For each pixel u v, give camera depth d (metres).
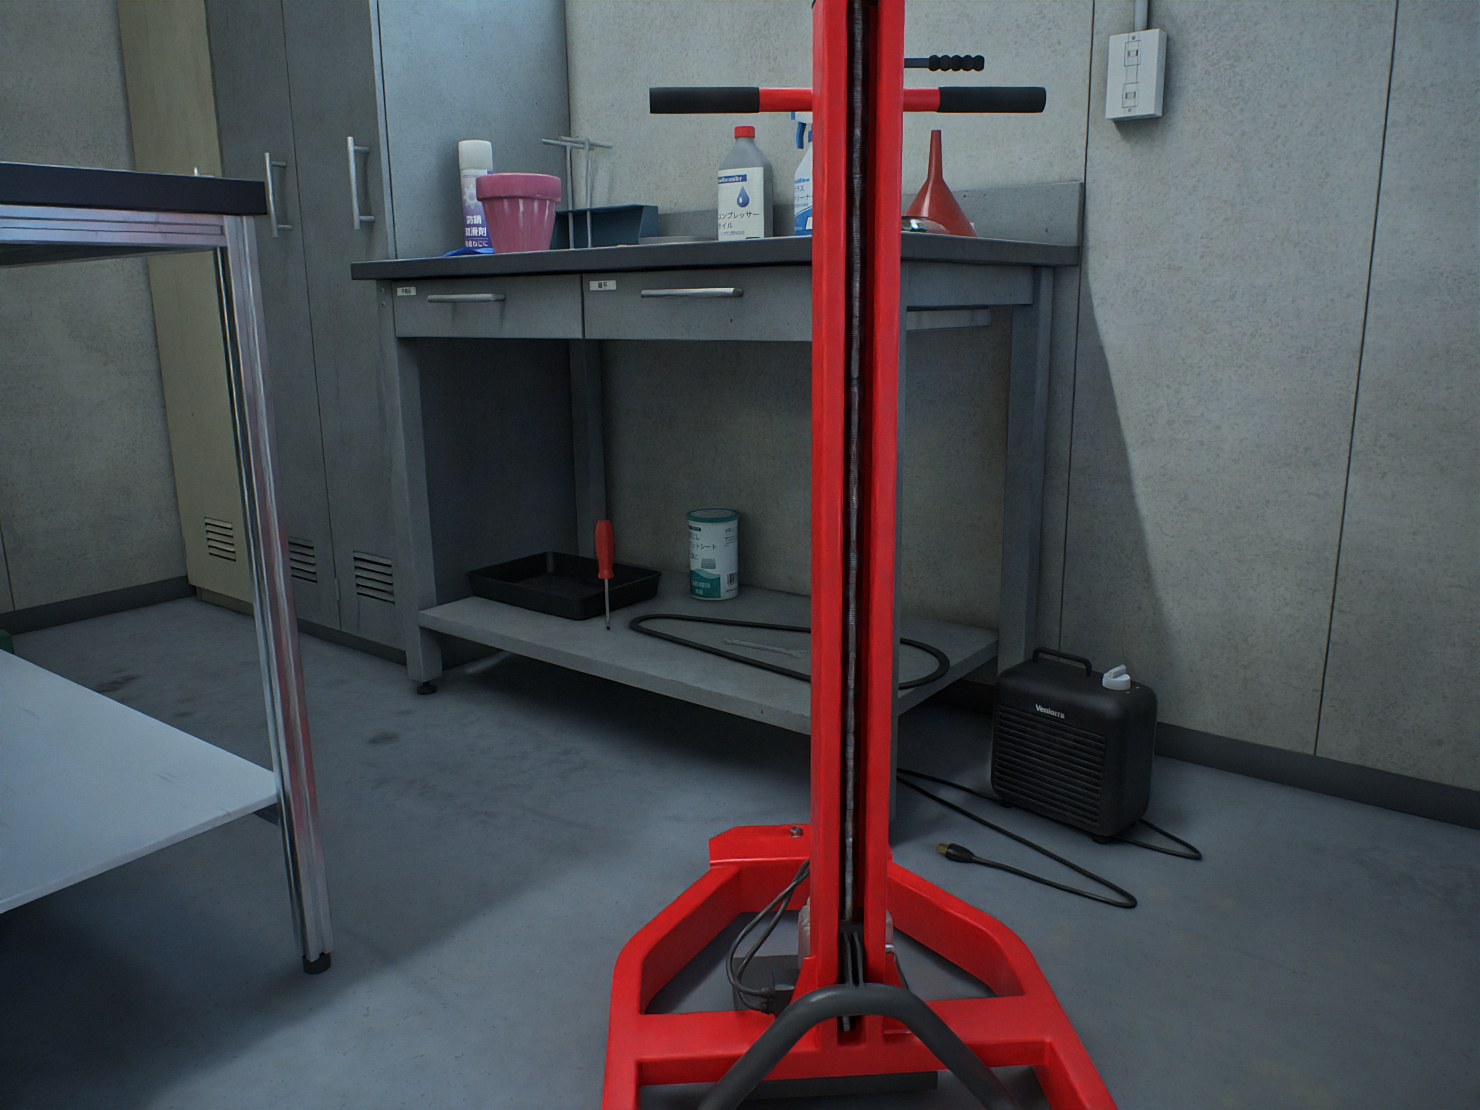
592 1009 1.200
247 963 1.289
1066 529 1.872
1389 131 1.471
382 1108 1.052
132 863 1.525
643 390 2.417
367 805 1.699
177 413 2.747
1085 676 1.585
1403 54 1.444
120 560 2.789
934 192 1.514
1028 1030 1.026
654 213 2.207
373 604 2.346
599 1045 1.141
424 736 1.969
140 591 2.837
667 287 1.577
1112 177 1.711
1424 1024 1.146
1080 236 1.761
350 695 2.180
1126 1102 1.046
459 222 2.202
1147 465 1.763
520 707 2.105
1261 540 1.676
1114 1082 1.073
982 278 1.587
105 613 2.774
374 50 2.003
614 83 2.303
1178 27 1.610
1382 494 1.561
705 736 1.953
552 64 2.338
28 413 2.574
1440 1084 1.057
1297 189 1.554
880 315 0.856
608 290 1.650
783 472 2.221
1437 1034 1.130
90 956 1.304
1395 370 1.521
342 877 1.484
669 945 1.207
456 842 1.579
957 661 1.789
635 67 2.260
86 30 2.560
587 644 1.906
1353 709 1.638
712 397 2.299
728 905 1.320
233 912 1.399
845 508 0.916
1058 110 1.743
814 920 1.006
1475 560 1.504
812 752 0.989
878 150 0.830
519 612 2.108
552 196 1.790
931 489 2.017
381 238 2.089
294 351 2.354
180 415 2.739
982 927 1.198
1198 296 1.666
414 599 2.122
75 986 1.245
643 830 1.609
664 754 1.878
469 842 1.579
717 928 1.302
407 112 2.073
